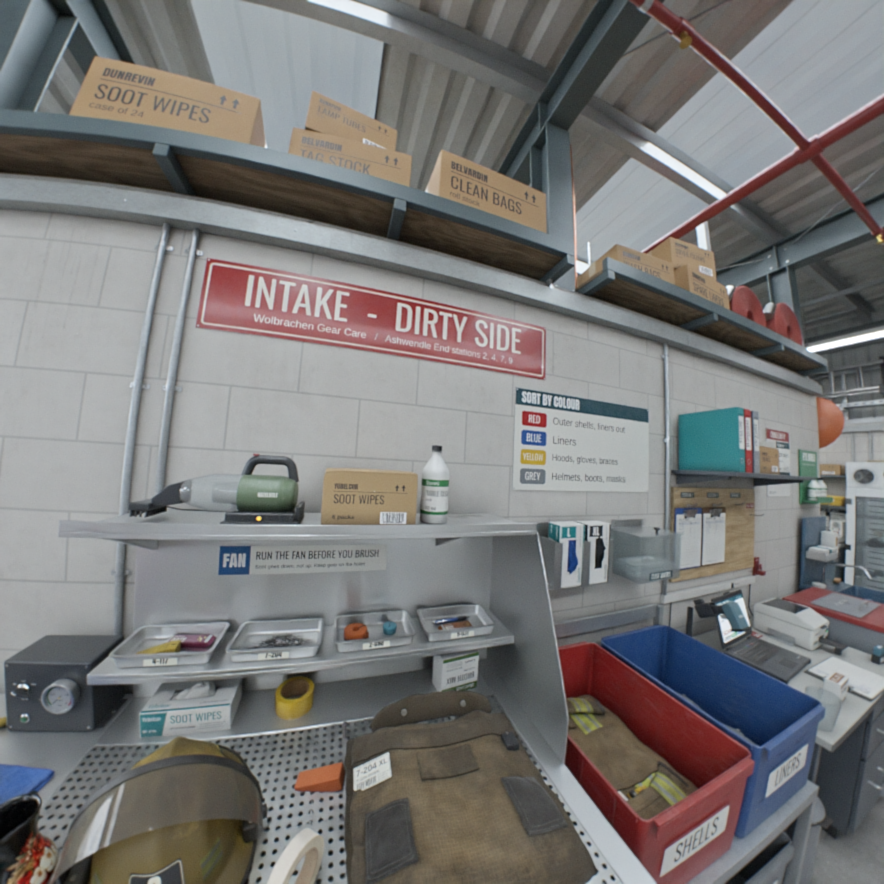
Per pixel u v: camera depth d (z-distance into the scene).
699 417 1.345
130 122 0.677
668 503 1.385
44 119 0.608
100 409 0.762
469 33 1.273
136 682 0.590
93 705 0.598
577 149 1.845
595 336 1.317
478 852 0.391
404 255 1.002
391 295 1.033
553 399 1.222
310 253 0.958
